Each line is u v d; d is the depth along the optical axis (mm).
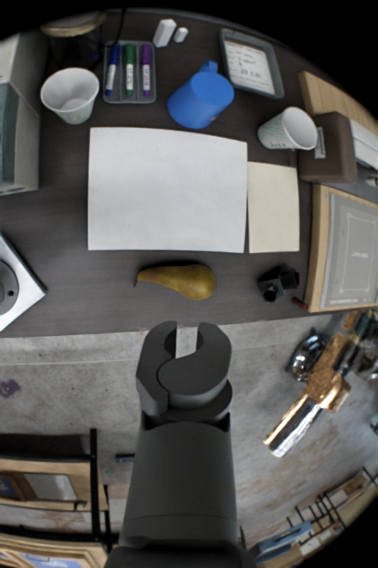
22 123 271
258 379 1648
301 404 1441
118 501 2002
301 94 374
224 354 204
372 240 488
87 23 175
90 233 444
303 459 2226
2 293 417
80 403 1538
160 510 104
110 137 388
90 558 870
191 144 406
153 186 427
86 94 333
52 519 2091
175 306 517
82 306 495
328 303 529
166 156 410
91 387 1505
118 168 410
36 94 303
